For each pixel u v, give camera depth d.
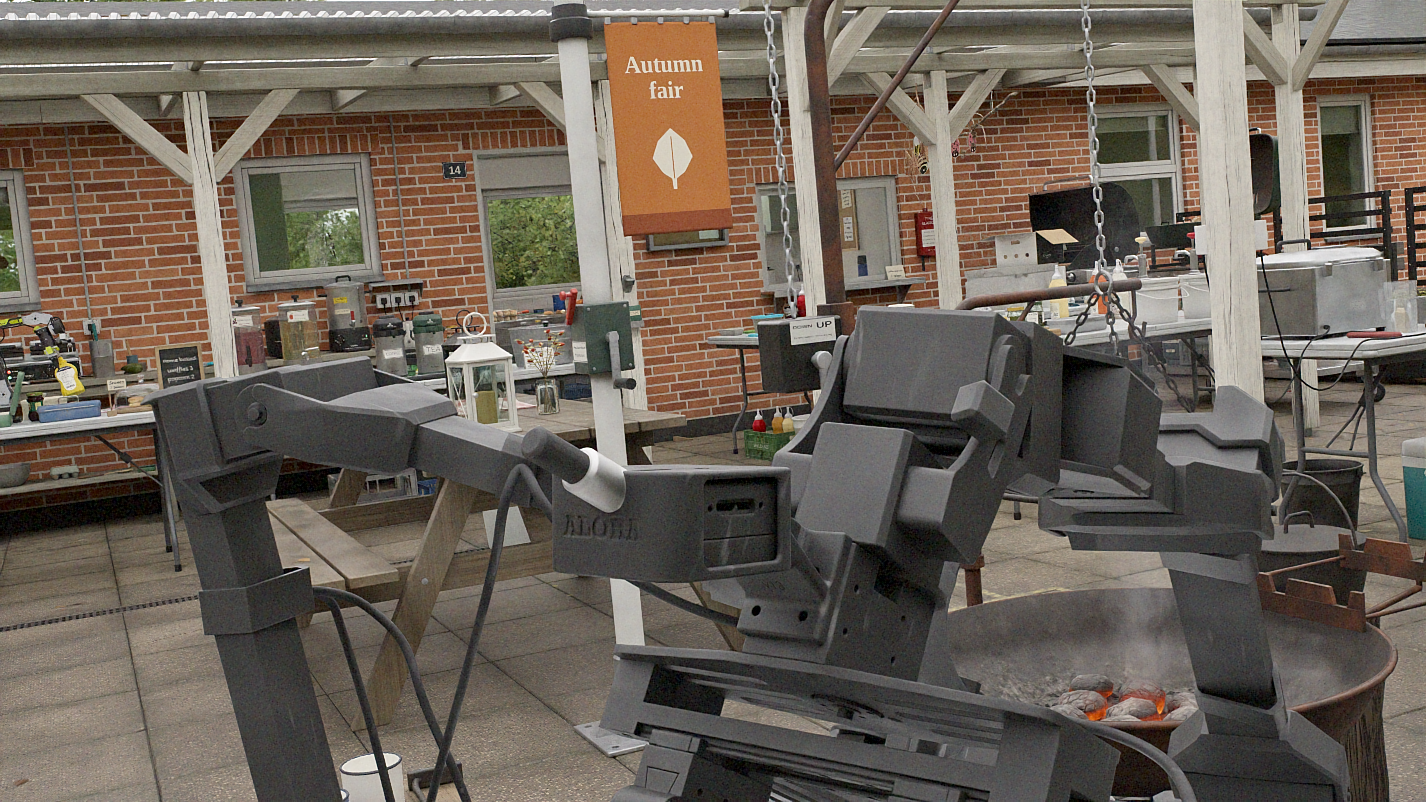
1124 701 2.160
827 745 0.376
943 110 7.891
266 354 8.850
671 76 3.549
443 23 6.282
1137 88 11.563
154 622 5.452
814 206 6.219
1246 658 0.805
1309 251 4.701
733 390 10.184
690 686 0.440
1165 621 2.439
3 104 7.837
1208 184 4.046
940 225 7.943
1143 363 9.610
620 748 3.443
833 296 1.897
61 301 8.362
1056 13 7.628
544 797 3.192
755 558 0.339
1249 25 7.199
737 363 10.188
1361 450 6.914
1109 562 5.006
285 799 0.685
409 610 3.864
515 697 4.001
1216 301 4.071
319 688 4.285
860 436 0.394
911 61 1.936
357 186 9.092
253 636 0.681
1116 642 2.450
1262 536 0.649
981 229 10.998
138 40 5.890
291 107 8.464
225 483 0.678
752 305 10.217
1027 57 8.108
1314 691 2.165
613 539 0.328
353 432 0.634
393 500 5.208
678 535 0.319
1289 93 7.328
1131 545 0.690
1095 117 2.069
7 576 6.813
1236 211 4.000
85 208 8.393
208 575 0.682
